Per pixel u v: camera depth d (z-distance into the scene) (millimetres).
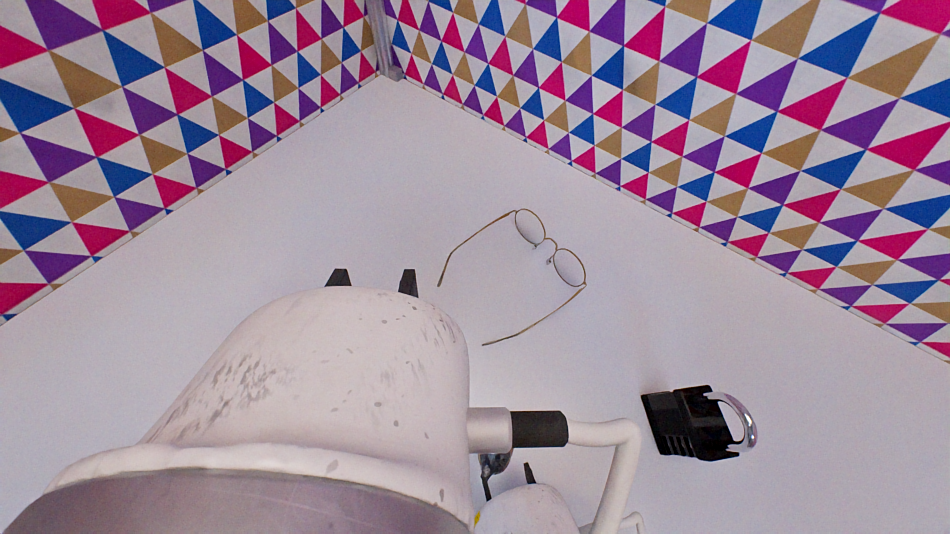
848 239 360
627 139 418
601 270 415
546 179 482
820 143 312
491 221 436
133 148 334
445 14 432
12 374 301
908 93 258
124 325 330
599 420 330
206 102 367
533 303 384
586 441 81
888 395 371
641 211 469
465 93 512
